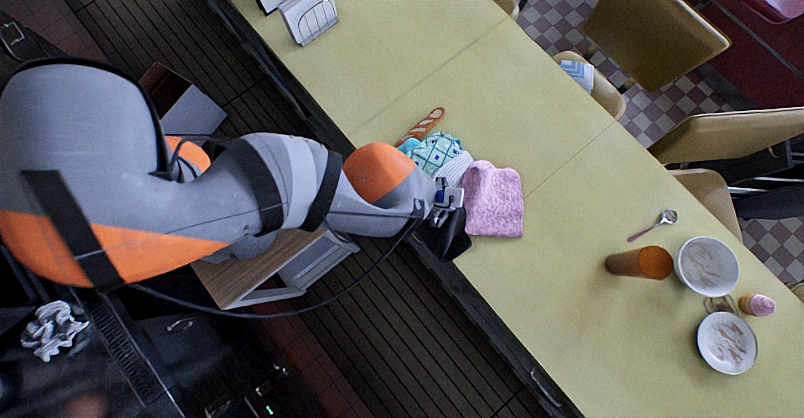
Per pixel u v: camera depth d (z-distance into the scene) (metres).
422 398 1.726
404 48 1.055
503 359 1.763
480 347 1.774
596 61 2.103
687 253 0.925
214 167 0.391
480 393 1.731
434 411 1.714
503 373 1.750
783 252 1.876
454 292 1.614
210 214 0.360
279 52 1.051
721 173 1.357
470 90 1.028
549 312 0.902
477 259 0.929
